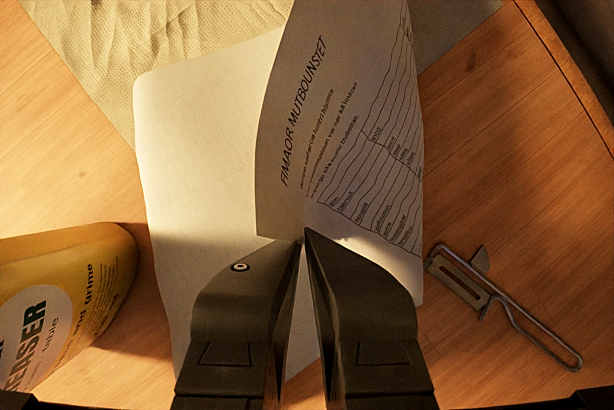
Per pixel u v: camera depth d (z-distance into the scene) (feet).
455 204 0.732
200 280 0.579
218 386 0.193
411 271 0.570
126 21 0.675
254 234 0.621
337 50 0.436
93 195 0.687
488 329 0.748
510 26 0.726
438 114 0.723
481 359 0.750
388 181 0.550
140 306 0.701
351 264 0.303
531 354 0.757
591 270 0.759
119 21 0.674
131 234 0.695
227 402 0.187
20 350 0.367
